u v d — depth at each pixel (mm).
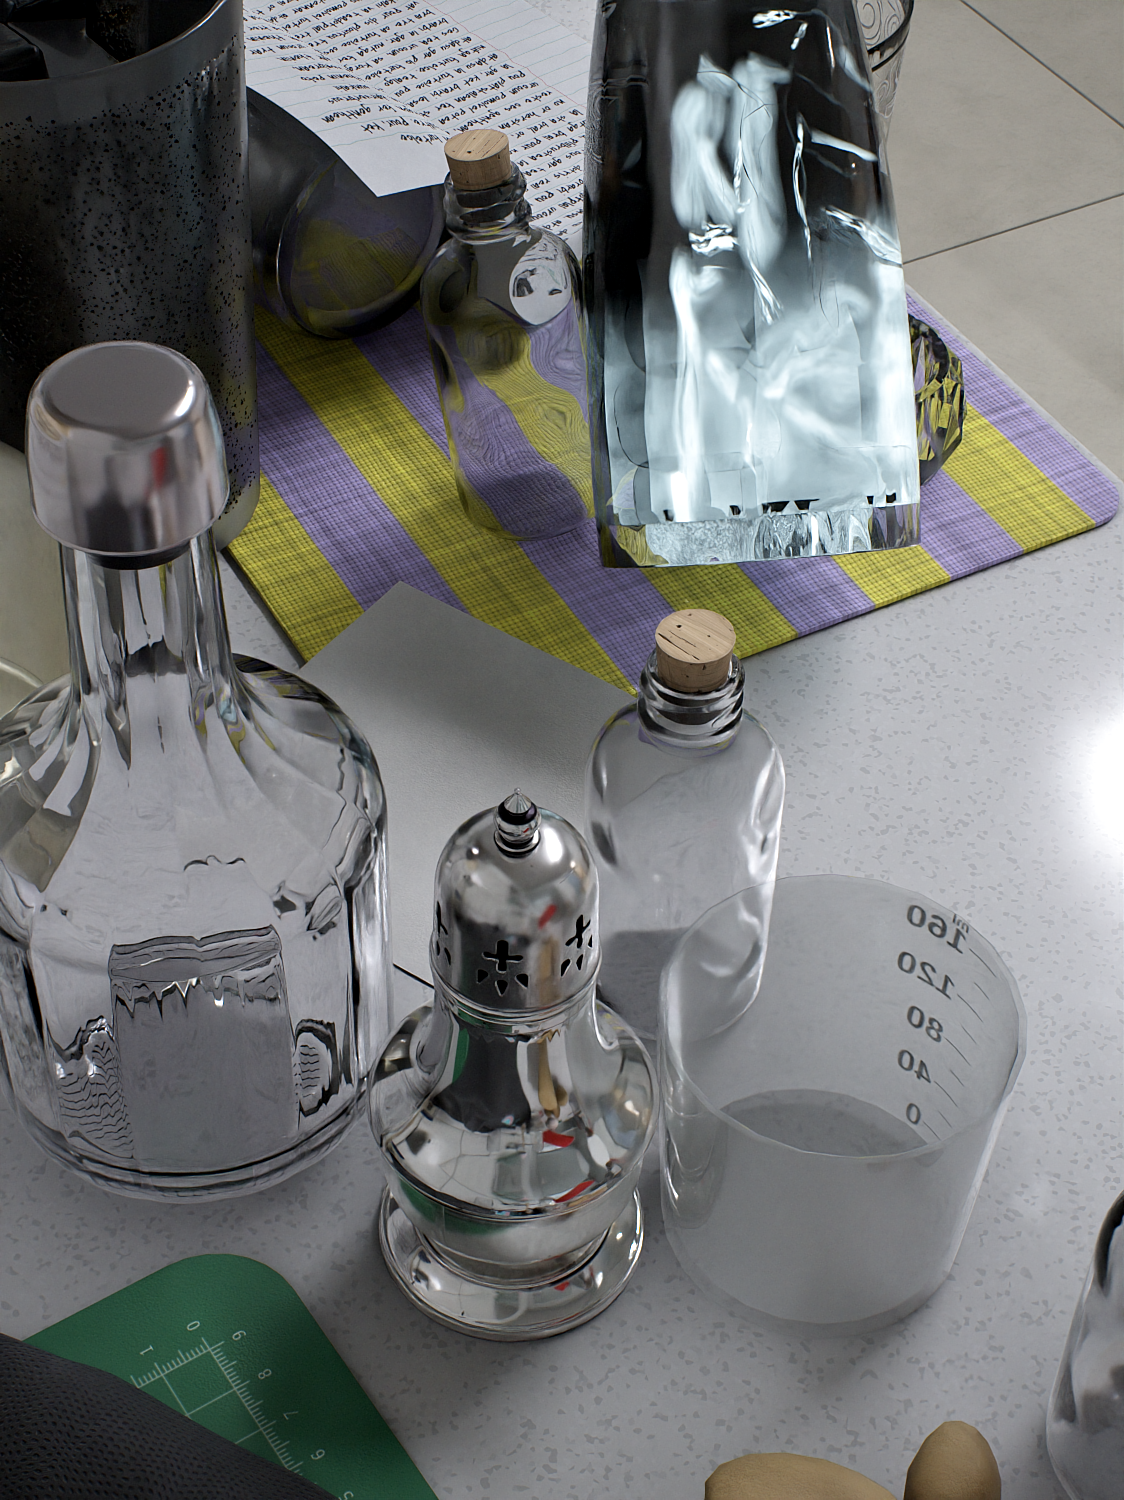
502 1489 473
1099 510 671
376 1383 488
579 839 438
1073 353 2062
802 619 639
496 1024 446
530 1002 442
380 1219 511
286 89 676
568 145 791
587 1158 467
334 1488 470
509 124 800
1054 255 2158
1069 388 2030
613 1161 469
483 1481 475
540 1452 479
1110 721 619
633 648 631
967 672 630
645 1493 473
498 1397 487
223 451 418
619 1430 482
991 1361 495
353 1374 490
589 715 613
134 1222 513
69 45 562
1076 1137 532
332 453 681
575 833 439
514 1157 464
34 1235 510
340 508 666
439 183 662
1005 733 615
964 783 603
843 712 619
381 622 634
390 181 655
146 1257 507
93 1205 515
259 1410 481
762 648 633
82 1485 456
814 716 618
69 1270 505
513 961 435
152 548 413
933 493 675
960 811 597
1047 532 665
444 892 435
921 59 2377
